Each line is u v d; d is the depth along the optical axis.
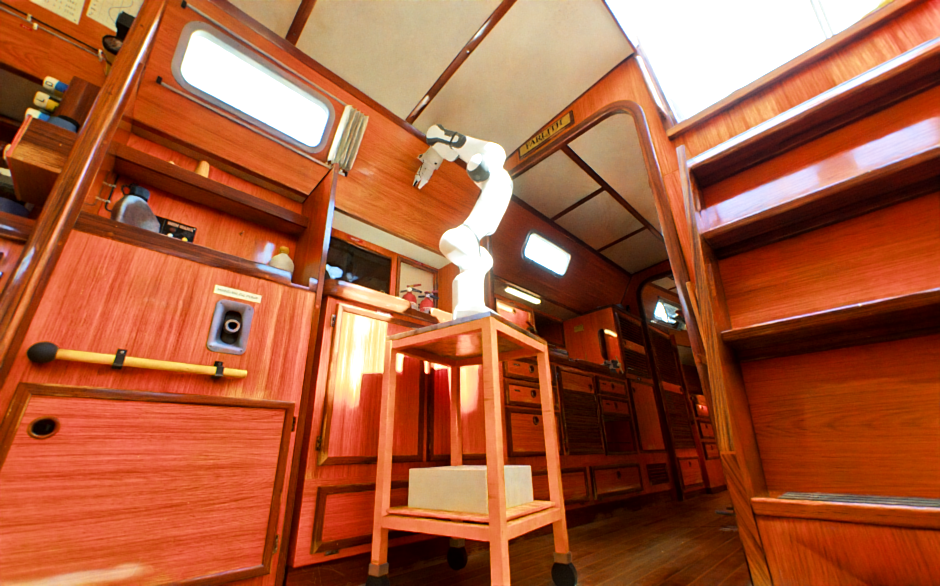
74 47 1.128
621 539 1.607
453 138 1.541
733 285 0.918
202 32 1.299
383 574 0.974
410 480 1.068
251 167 1.470
